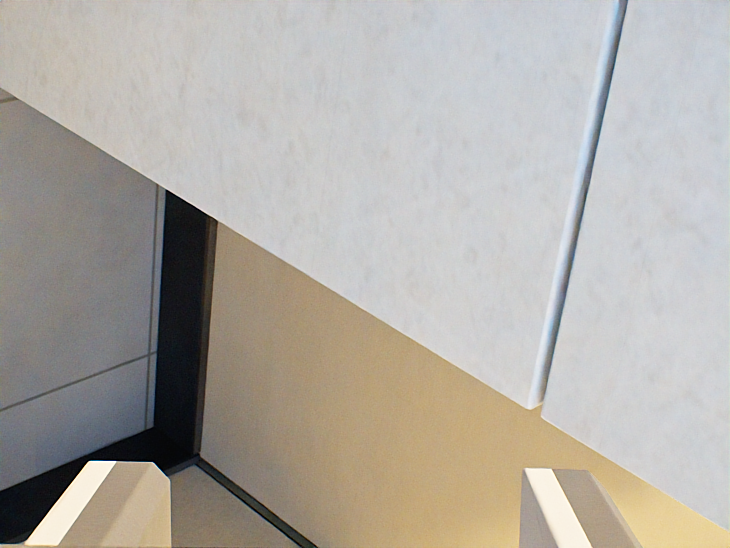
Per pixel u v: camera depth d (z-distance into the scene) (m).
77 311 1.300
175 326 1.361
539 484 0.151
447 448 1.149
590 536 0.133
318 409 1.257
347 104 0.412
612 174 0.351
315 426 1.266
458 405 1.126
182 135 0.473
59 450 1.360
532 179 0.370
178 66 0.464
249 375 1.317
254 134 0.446
